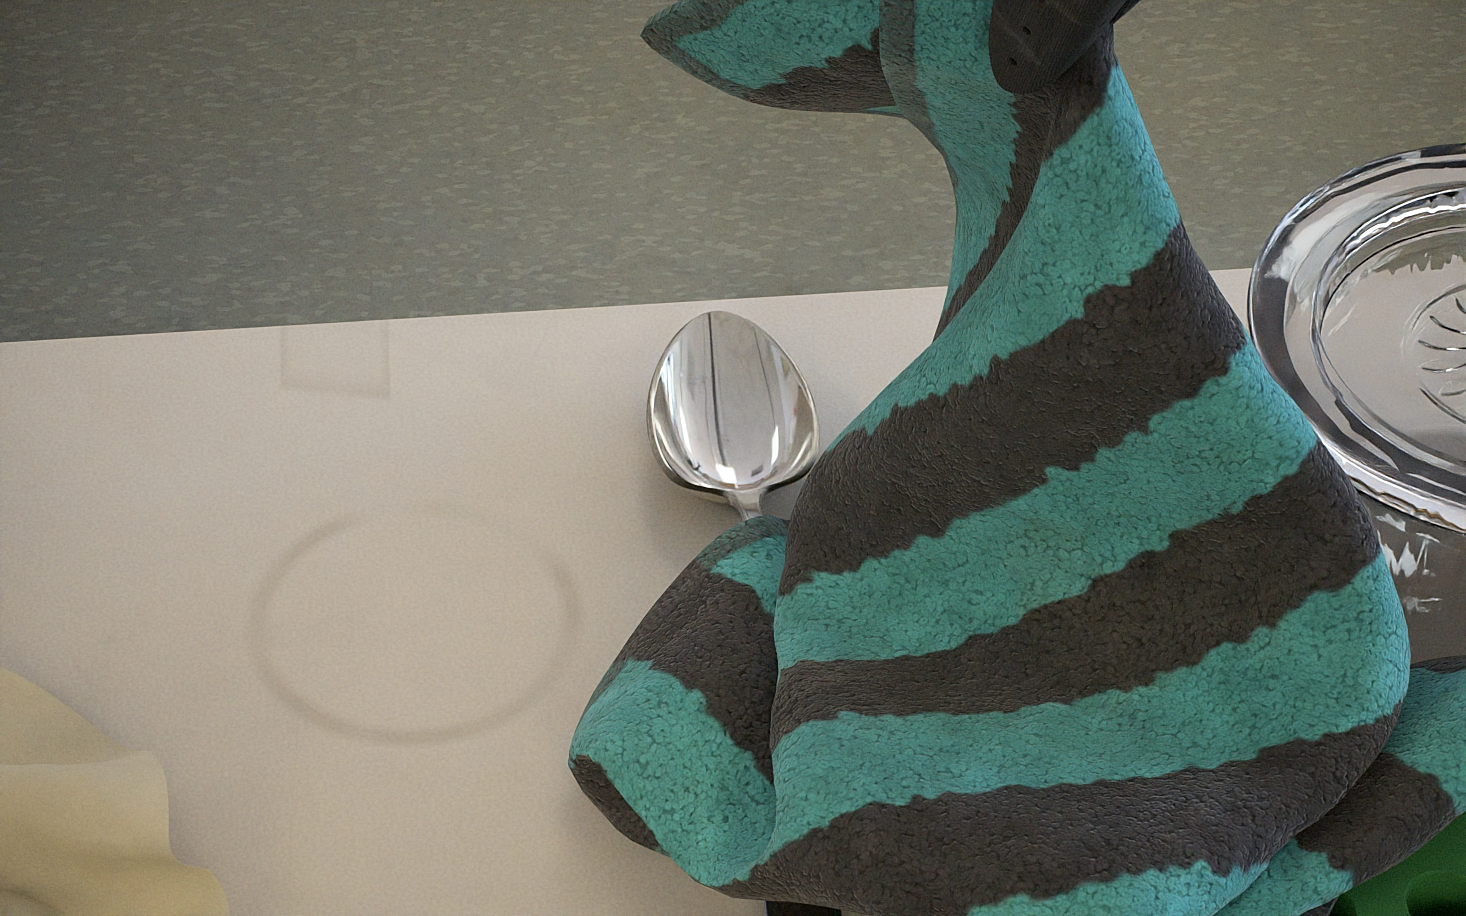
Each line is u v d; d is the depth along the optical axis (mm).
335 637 641
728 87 588
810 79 580
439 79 2168
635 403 681
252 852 609
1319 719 567
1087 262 548
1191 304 551
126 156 2116
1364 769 566
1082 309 552
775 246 2077
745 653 609
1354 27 2217
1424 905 580
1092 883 547
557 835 612
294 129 2135
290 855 608
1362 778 571
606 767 597
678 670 607
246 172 2109
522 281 2053
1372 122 2159
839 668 592
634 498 664
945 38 550
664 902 603
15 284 2043
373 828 612
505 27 2201
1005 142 579
